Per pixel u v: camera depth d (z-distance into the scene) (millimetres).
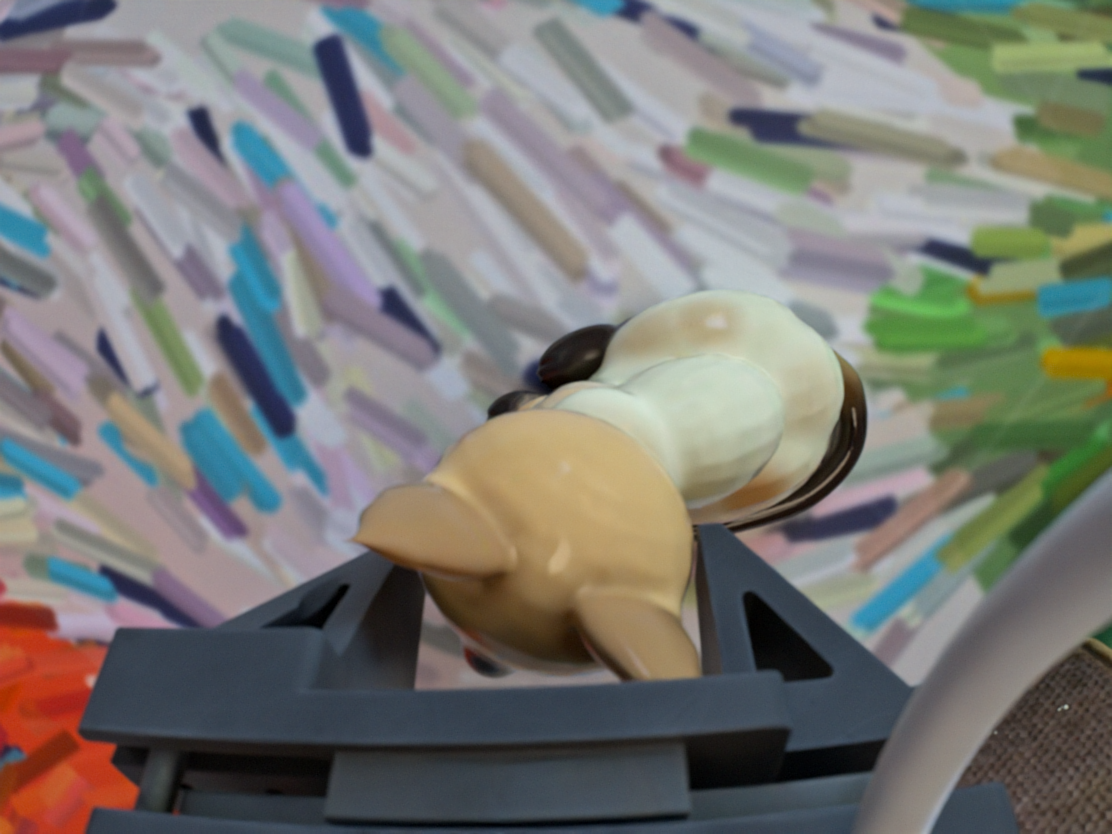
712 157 235
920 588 245
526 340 247
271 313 253
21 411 266
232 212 250
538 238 243
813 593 248
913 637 247
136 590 269
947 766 55
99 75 248
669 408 166
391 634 126
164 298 255
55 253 257
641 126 236
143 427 262
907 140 229
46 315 260
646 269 241
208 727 86
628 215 240
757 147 234
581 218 241
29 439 267
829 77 229
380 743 83
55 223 256
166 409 260
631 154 237
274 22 241
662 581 124
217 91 246
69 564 271
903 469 241
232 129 247
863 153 231
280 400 256
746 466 172
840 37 227
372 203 246
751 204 236
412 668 137
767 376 187
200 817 85
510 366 248
